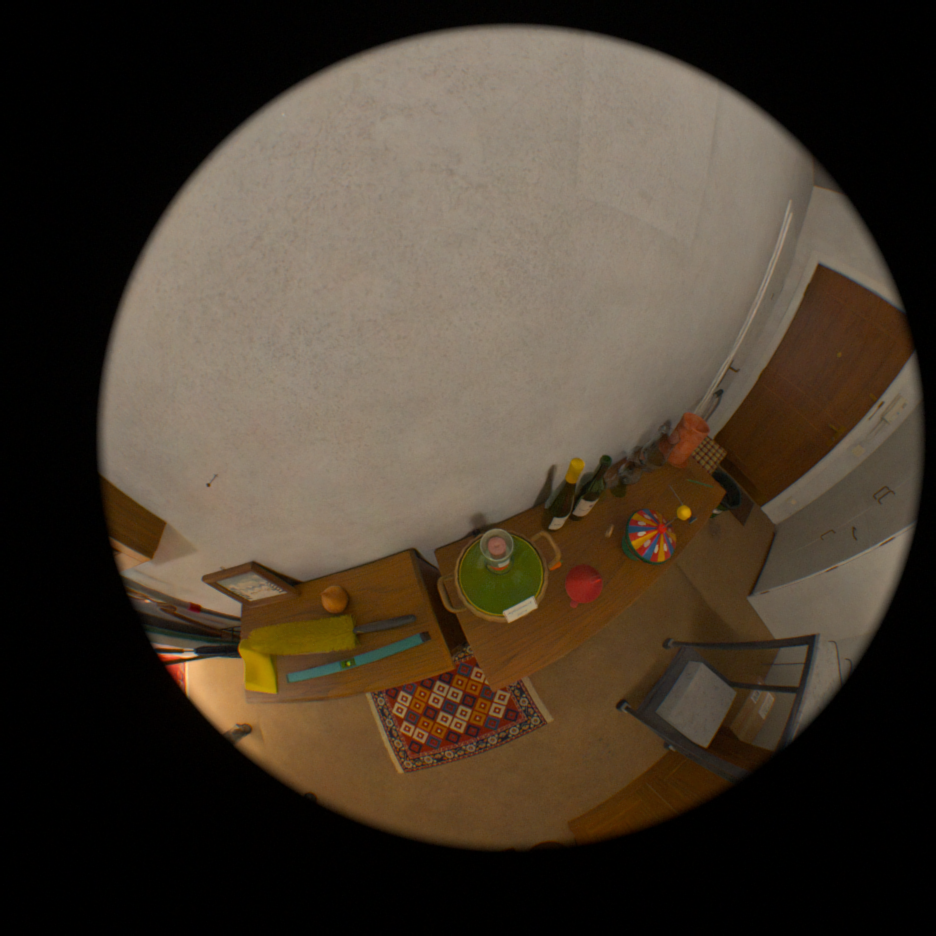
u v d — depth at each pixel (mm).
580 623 452
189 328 66
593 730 499
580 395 433
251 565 257
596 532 641
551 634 436
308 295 129
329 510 310
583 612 473
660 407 739
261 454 185
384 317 183
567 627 447
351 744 331
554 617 468
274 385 156
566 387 395
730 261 342
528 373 330
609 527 637
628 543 514
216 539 187
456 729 514
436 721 533
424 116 63
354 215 105
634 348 411
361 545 429
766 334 977
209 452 133
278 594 331
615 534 633
